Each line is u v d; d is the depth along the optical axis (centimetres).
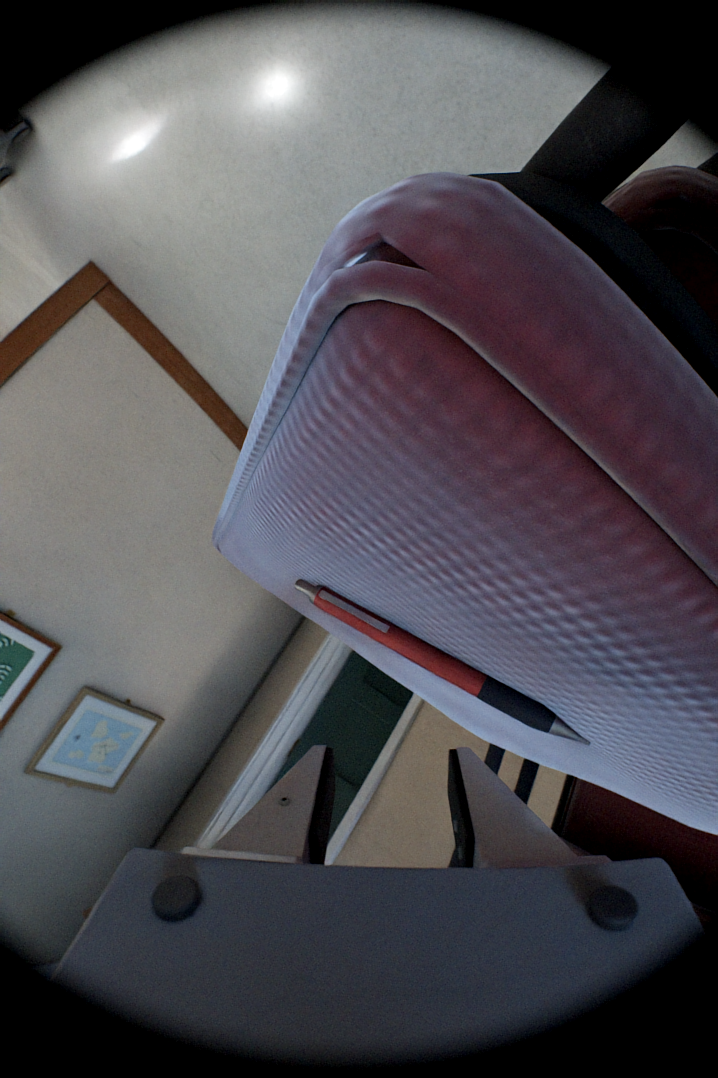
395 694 230.2
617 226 8.7
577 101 53.6
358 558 16.4
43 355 154.4
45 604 164.8
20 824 170.6
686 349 9.5
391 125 70.7
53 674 170.8
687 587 9.0
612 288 7.5
